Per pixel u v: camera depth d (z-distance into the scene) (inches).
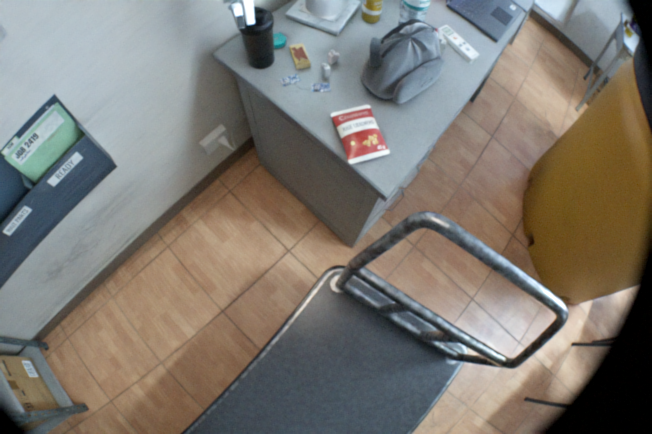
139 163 46.87
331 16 41.74
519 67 74.93
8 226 29.73
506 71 74.37
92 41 29.11
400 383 37.67
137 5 30.43
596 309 44.59
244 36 35.04
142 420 44.82
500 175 62.12
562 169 45.23
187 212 63.55
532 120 67.42
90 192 42.23
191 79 44.16
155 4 32.03
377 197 34.99
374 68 33.36
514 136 65.88
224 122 56.47
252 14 29.47
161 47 36.76
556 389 38.62
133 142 43.30
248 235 60.92
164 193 56.47
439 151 65.66
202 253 59.84
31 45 23.65
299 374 39.70
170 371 49.87
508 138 65.78
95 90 33.31
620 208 28.57
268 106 41.10
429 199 61.38
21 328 44.15
